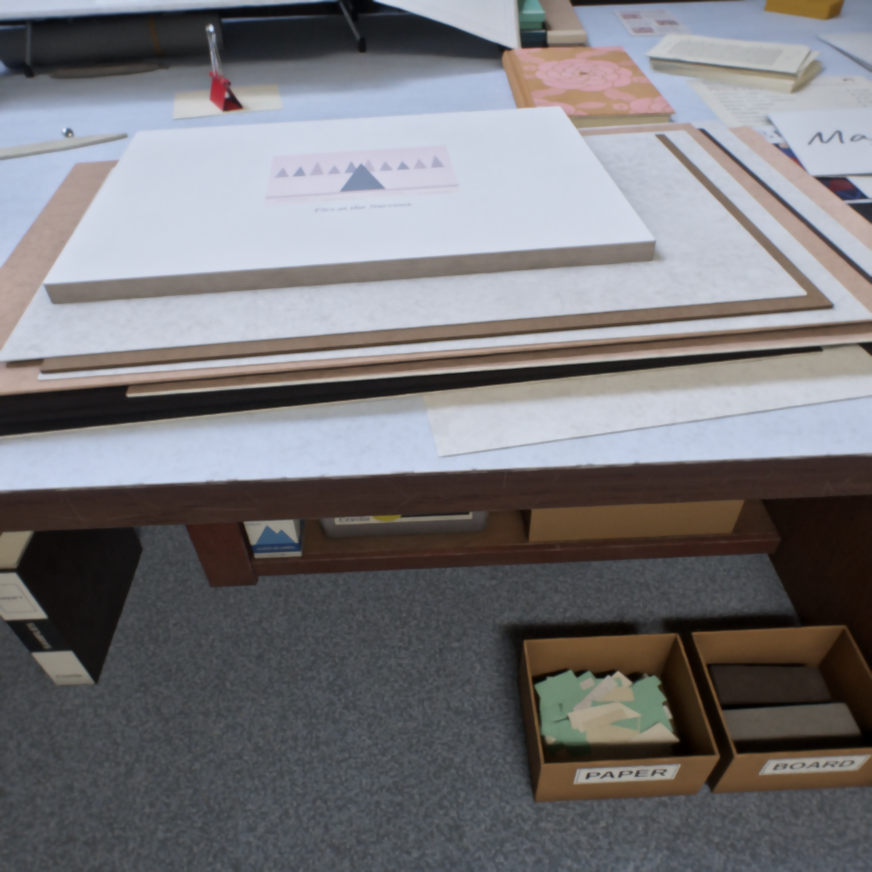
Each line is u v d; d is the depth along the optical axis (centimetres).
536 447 37.9
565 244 43.3
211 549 122.8
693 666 106.5
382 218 46.6
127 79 91.1
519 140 56.6
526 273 43.5
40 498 37.0
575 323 39.5
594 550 127.8
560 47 94.9
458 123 59.9
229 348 38.5
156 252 43.9
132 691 115.6
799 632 107.4
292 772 105.3
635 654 110.0
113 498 37.2
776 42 97.1
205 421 40.2
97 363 37.8
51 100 85.2
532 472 37.1
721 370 42.3
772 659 112.7
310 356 38.3
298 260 42.6
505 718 110.8
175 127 77.0
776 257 44.5
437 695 113.9
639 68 81.9
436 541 129.2
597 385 41.5
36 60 95.3
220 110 80.7
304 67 93.3
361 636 122.2
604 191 48.9
